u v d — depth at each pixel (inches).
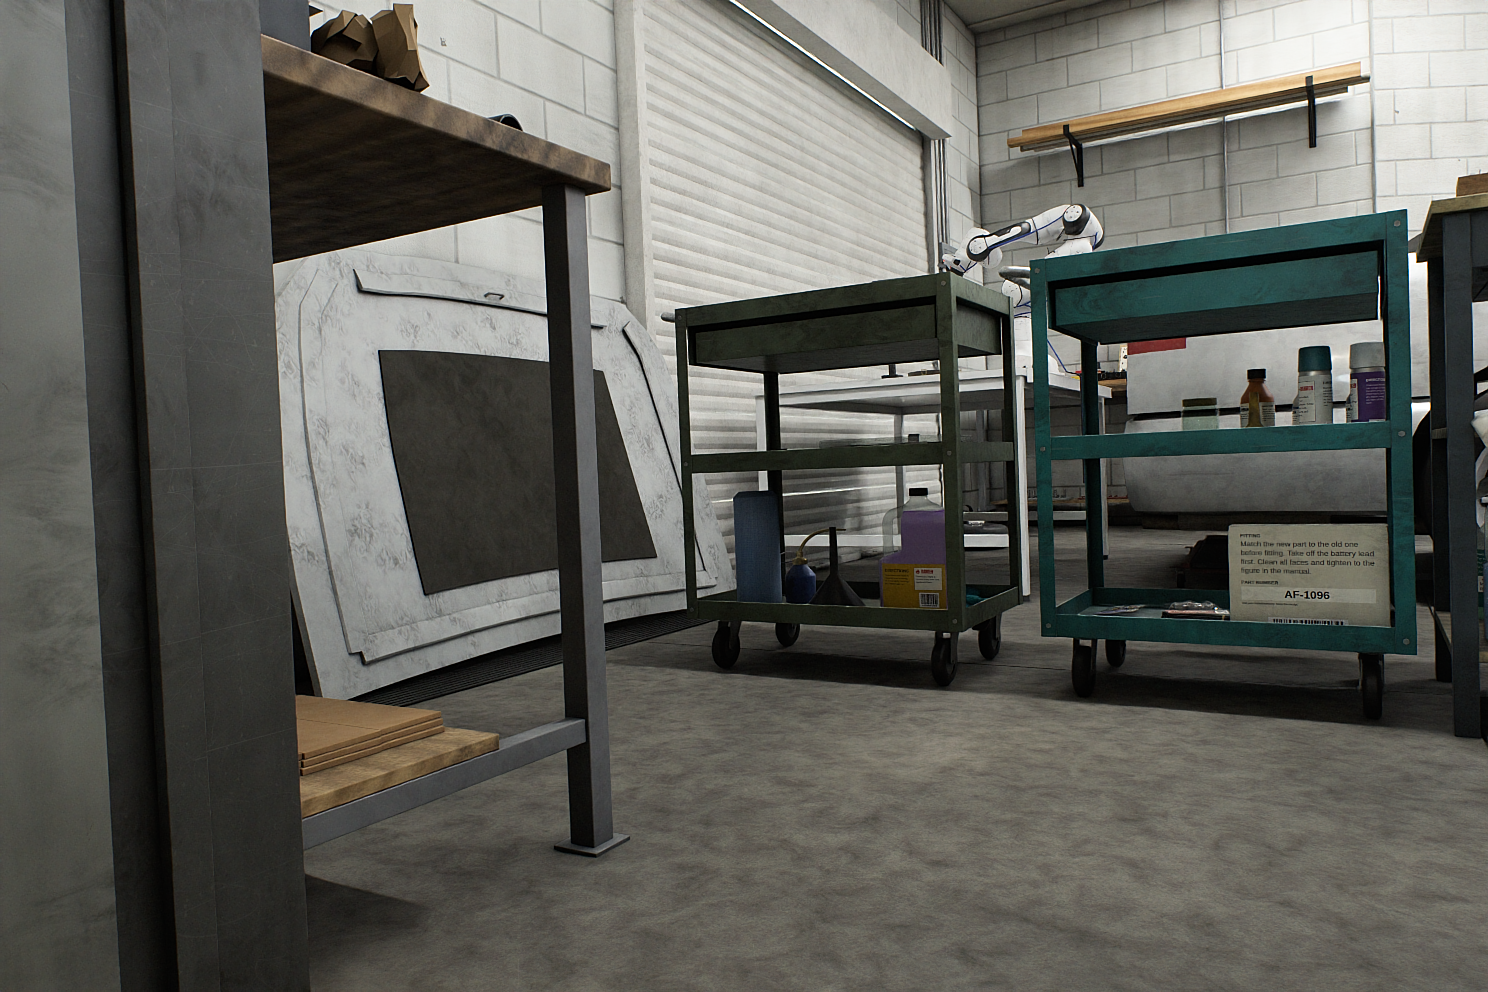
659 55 149.39
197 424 26.46
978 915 42.40
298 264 95.35
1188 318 77.26
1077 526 267.55
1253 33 244.46
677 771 64.31
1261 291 71.14
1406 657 89.60
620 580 123.00
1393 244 66.43
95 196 24.43
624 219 142.60
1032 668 91.20
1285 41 241.12
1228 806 54.12
